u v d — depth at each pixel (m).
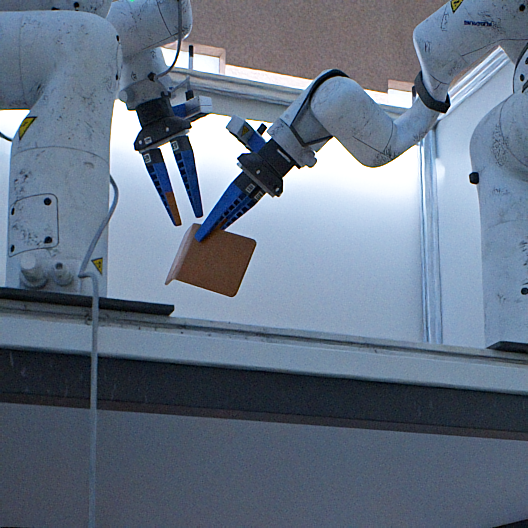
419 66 3.052
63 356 1.120
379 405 1.240
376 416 1.236
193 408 1.167
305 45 2.937
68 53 1.197
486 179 1.427
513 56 1.718
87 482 1.794
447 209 2.697
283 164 1.832
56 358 1.117
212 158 2.572
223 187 2.572
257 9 2.903
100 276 1.192
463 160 2.643
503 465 1.718
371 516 2.187
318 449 1.583
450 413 1.271
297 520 2.221
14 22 1.204
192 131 2.564
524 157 1.400
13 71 1.203
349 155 2.704
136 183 2.496
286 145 1.812
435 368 1.260
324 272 2.634
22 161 1.187
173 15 1.753
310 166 1.828
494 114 1.420
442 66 1.699
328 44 2.962
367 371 1.229
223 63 2.861
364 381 1.237
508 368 1.295
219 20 2.860
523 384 1.299
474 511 2.150
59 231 1.169
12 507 2.015
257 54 2.884
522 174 1.425
